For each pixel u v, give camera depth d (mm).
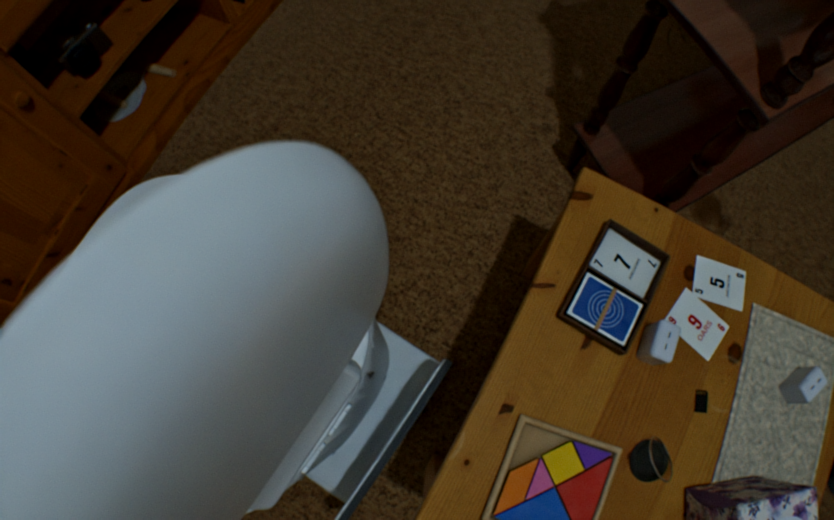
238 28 1241
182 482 142
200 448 142
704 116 997
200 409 126
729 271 615
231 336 125
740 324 592
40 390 80
